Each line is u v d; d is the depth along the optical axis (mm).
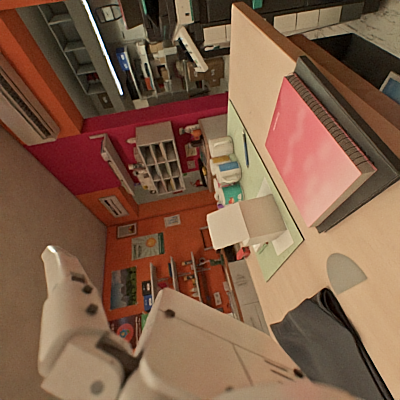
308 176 346
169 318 87
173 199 4055
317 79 305
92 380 59
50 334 65
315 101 316
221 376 64
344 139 271
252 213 556
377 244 278
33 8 3028
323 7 985
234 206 572
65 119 2113
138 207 4007
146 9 917
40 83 1812
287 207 515
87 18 3007
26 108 1813
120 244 3703
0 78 1602
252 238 534
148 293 2963
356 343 355
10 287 1770
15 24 1585
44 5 2967
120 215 3696
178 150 2760
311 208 357
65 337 63
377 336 312
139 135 2262
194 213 3956
